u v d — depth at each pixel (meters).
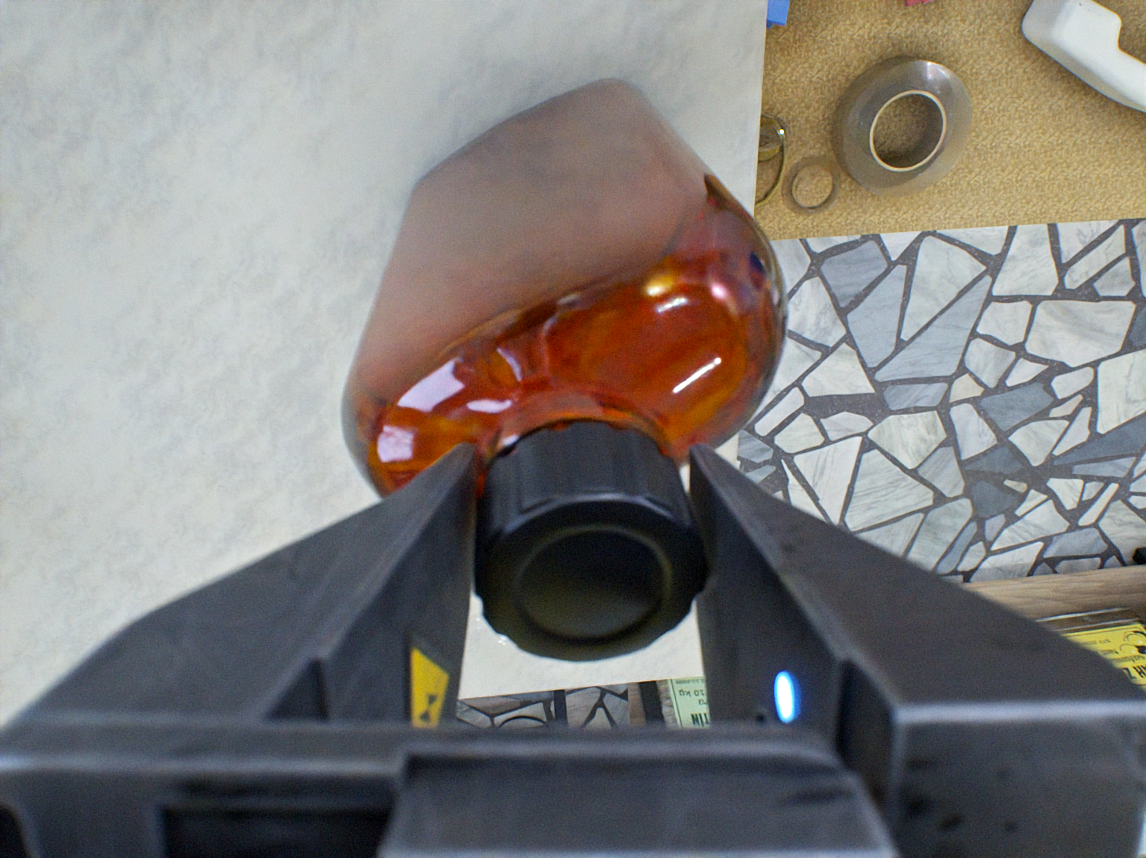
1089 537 1.650
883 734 0.059
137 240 0.288
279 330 0.311
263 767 0.050
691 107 0.281
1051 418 1.483
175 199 0.282
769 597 0.084
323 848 0.054
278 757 0.051
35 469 0.334
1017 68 0.552
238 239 0.292
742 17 0.267
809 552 0.085
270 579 0.078
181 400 0.323
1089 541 1.656
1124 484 1.583
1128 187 0.604
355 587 0.076
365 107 0.272
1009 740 0.057
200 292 0.301
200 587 0.076
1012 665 0.062
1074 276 1.332
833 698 0.066
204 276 0.298
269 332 0.311
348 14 0.257
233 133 0.273
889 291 1.319
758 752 0.052
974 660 0.063
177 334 0.308
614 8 0.263
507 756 0.052
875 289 1.315
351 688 0.071
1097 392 1.461
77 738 0.053
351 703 0.071
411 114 0.274
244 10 0.254
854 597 0.074
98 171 0.275
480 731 0.054
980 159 0.584
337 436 0.338
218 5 0.252
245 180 0.281
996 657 0.063
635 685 1.663
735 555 0.099
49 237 0.285
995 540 1.631
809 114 0.558
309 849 0.054
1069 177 0.596
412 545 0.091
